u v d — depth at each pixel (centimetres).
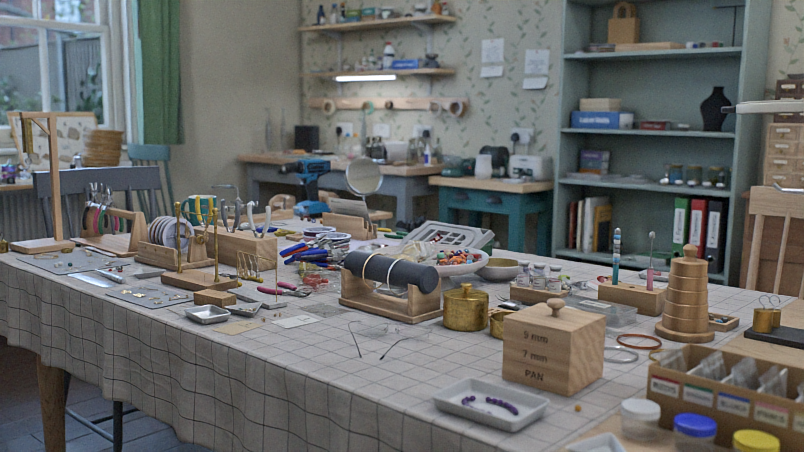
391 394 95.3
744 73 305.3
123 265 169.3
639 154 367.6
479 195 388.6
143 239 182.2
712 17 337.7
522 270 158.4
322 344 115.1
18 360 327.9
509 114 418.9
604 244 374.7
